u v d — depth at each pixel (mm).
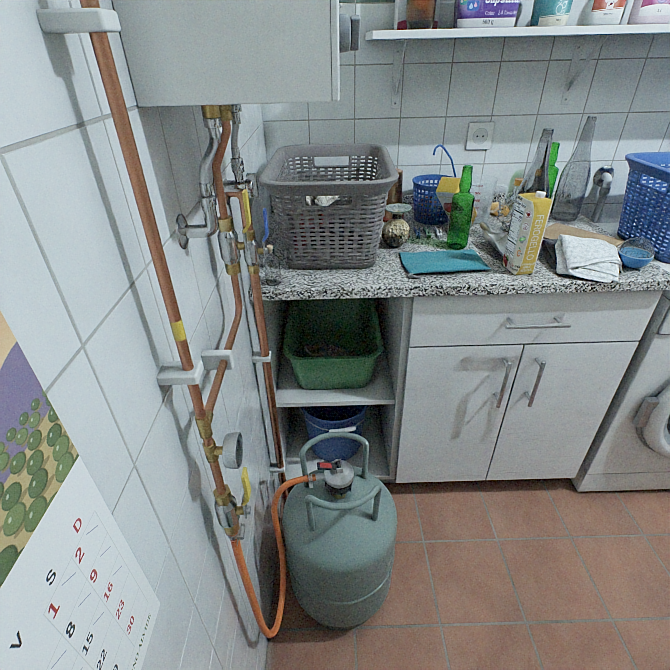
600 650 1171
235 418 881
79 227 348
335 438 1491
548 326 1099
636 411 1334
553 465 1482
